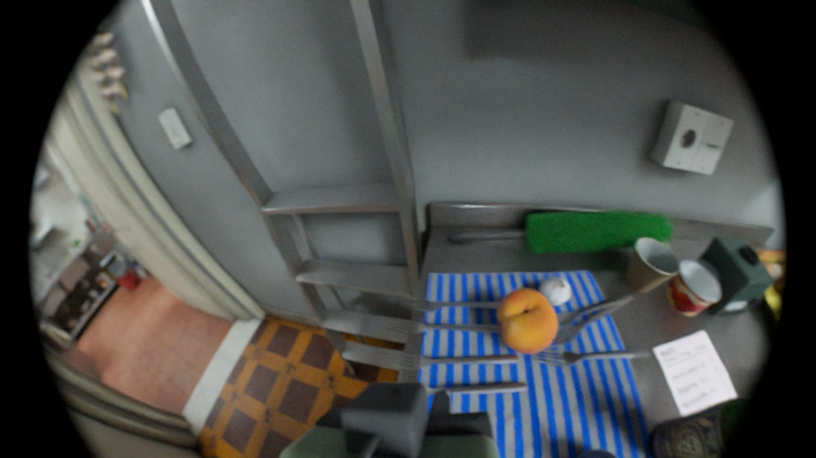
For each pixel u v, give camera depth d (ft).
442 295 1.244
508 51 0.873
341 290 2.960
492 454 0.208
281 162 1.666
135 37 0.832
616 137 0.983
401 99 1.178
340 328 2.490
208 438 2.584
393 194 1.408
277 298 3.858
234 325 4.527
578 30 0.691
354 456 0.225
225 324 4.577
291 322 4.448
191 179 2.048
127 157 1.801
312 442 0.252
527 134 1.151
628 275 1.024
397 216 1.827
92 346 4.059
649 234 1.015
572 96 0.928
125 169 1.871
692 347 0.647
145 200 2.281
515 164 1.300
